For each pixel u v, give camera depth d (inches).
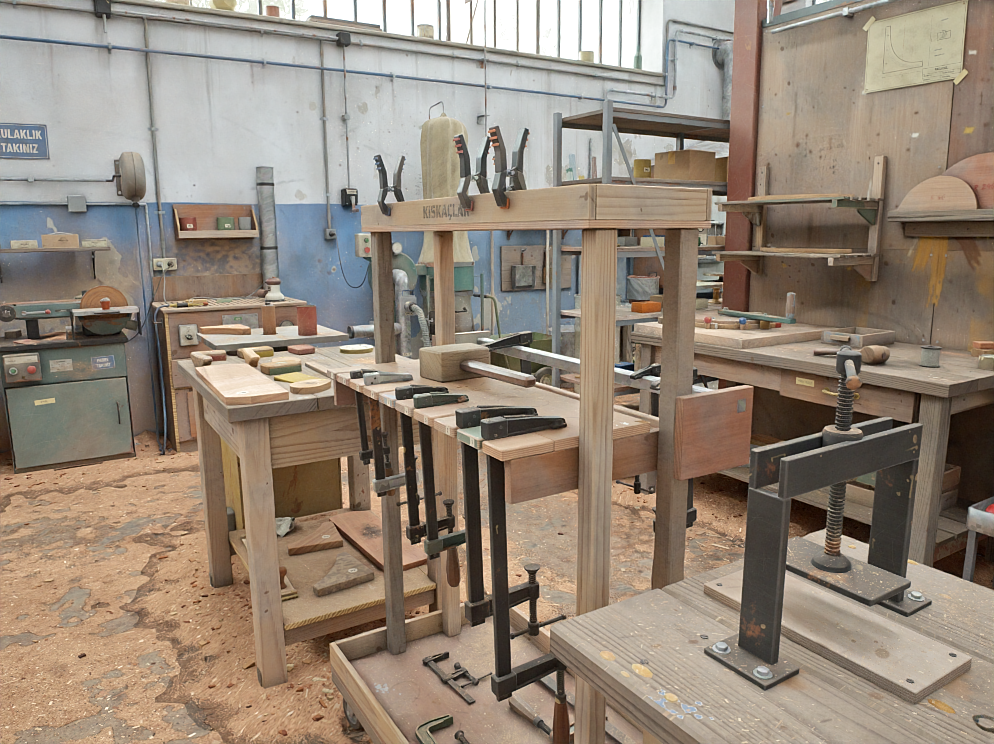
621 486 147.47
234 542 104.06
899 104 120.78
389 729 62.32
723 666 33.04
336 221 207.54
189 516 134.32
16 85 163.03
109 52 171.65
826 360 107.30
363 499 115.78
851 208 130.24
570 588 106.38
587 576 45.82
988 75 108.71
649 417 57.74
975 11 109.15
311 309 113.30
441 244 72.59
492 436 44.34
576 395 65.75
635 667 32.95
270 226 192.20
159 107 179.27
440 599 92.37
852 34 126.34
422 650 78.03
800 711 29.79
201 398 100.36
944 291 117.92
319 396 78.57
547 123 239.57
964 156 113.01
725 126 151.03
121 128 175.62
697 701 30.57
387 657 76.73
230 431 85.78
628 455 47.70
